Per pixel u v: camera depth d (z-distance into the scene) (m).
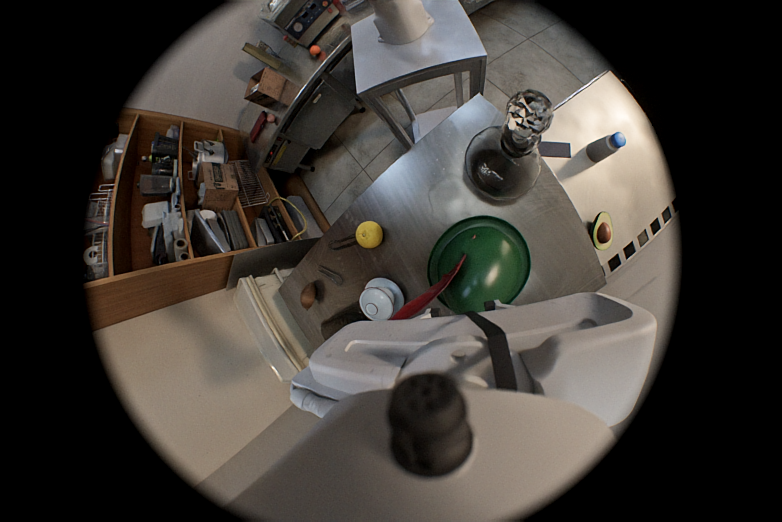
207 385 0.585
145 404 0.263
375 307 0.400
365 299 0.424
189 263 0.559
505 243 0.292
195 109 0.775
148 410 0.259
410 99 1.121
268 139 0.950
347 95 0.983
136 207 0.571
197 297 0.798
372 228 0.401
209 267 0.695
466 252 0.297
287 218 1.277
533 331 0.065
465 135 0.312
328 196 1.655
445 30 0.244
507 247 0.287
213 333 0.779
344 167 1.513
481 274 0.260
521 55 0.631
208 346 0.713
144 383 0.315
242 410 0.644
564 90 0.583
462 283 0.272
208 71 0.599
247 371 0.816
